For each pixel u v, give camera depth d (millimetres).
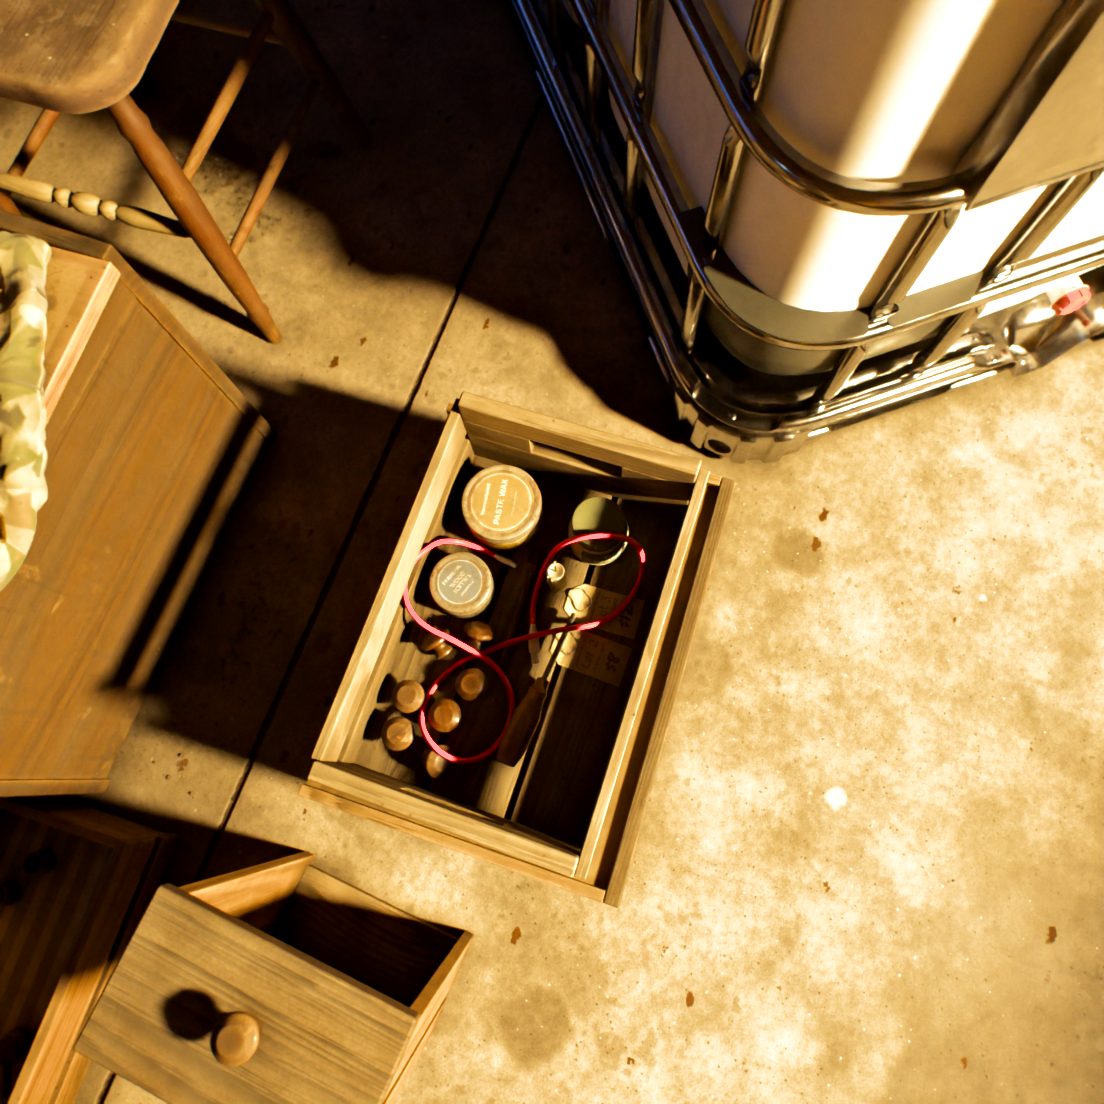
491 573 945
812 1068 932
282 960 632
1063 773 1013
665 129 909
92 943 892
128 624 985
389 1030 616
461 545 957
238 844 1025
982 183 614
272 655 1093
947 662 1057
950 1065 927
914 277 753
